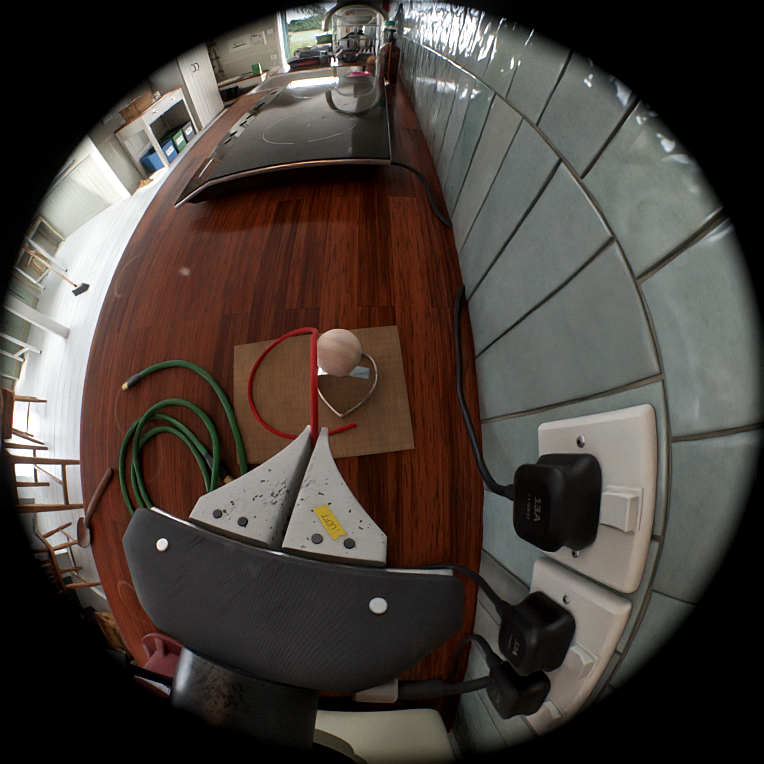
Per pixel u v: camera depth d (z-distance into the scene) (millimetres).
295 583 66
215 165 260
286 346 265
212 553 67
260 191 320
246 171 254
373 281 290
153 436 238
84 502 201
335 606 61
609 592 66
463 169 238
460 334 282
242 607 54
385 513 240
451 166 271
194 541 69
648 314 70
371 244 302
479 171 202
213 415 249
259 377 257
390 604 64
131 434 231
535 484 108
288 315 276
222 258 290
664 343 62
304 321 276
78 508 819
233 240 297
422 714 143
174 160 1596
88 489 207
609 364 97
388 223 311
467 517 242
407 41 307
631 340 81
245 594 58
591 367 110
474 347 275
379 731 114
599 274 95
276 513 96
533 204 138
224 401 244
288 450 130
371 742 94
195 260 288
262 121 291
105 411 236
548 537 91
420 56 258
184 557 62
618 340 89
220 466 229
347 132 277
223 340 267
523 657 75
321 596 63
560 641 70
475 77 136
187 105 1249
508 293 195
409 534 237
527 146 118
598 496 86
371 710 157
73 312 1172
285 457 125
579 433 108
